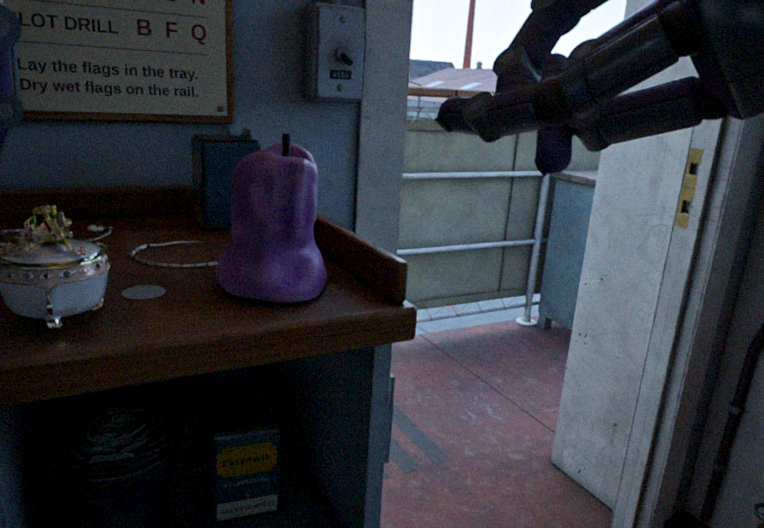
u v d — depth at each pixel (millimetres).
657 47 257
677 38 254
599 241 1667
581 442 1797
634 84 272
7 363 355
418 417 2143
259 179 448
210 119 733
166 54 690
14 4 613
